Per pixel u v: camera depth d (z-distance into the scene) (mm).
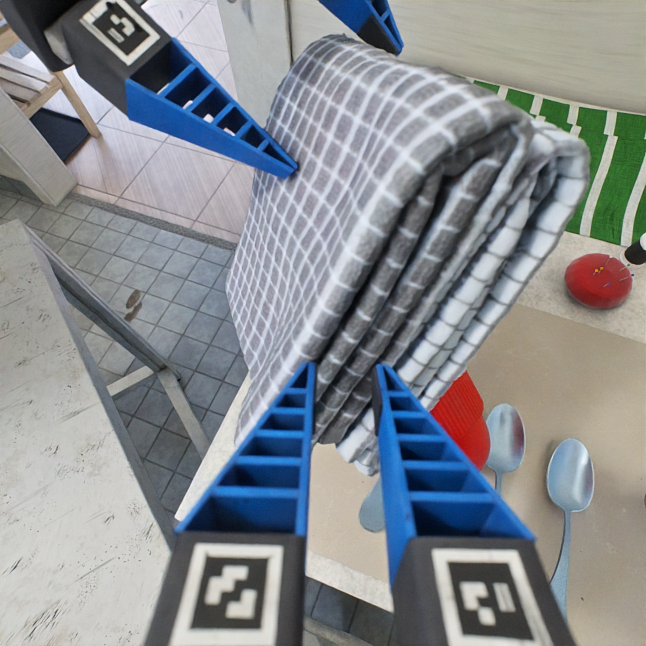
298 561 83
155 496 533
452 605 77
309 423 117
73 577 460
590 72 607
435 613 77
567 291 491
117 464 509
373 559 374
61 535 476
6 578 462
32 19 145
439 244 136
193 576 80
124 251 1588
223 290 1517
